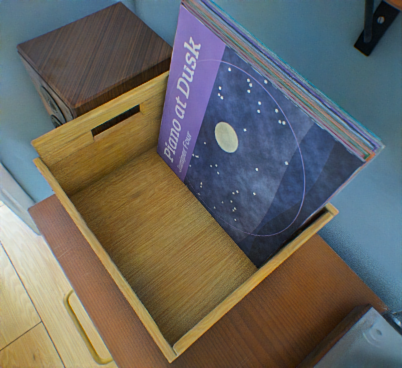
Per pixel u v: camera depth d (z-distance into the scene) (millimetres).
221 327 576
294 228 480
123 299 585
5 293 1267
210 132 530
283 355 563
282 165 442
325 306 606
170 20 764
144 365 541
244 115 454
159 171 687
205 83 487
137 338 558
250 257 607
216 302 573
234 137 491
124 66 657
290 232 491
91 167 619
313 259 645
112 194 654
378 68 428
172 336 544
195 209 652
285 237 505
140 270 589
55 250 617
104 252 461
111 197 651
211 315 395
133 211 641
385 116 454
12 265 1316
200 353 555
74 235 633
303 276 628
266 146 449
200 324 390
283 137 419
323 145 379
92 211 635
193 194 666
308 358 531
